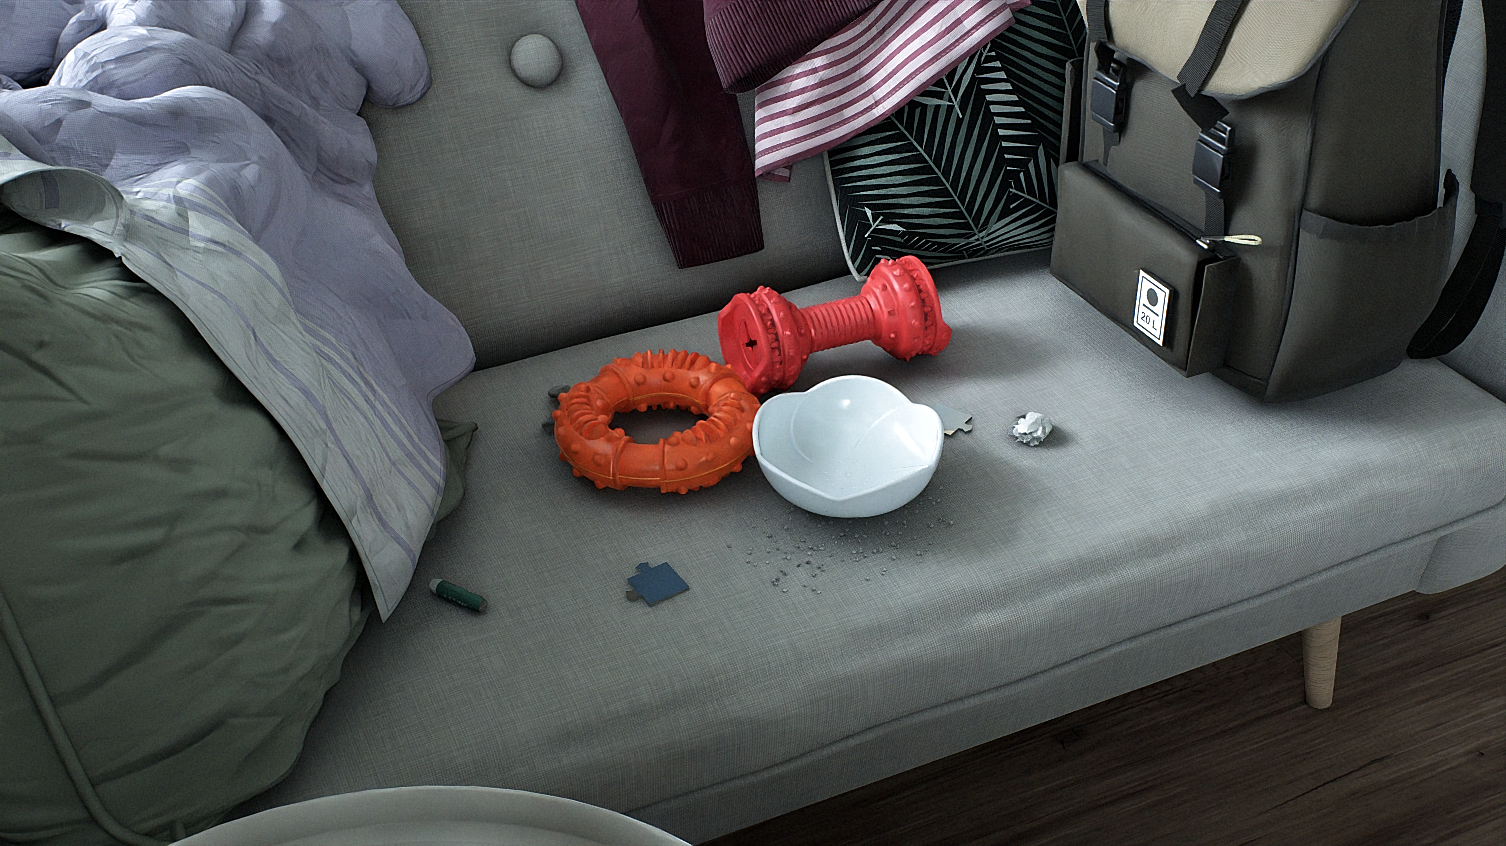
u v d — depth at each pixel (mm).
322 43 1367
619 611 1207
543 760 1131
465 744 1122
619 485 1288
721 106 1533
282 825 930
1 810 1022
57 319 942
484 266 1481
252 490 1037
